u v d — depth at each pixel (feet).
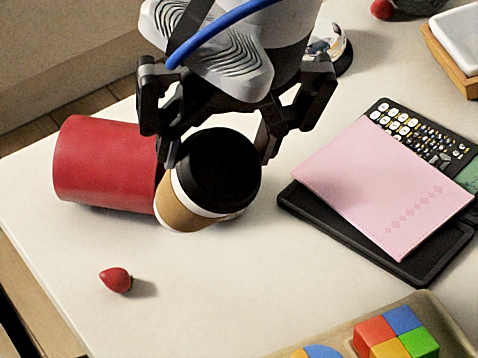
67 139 3.444
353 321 3.216
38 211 3.614
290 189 3.577
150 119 2.635
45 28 6.672
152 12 2.283
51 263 3.476
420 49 3.976
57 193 3.498
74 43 6.864
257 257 3.437
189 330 3.284
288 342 3.234
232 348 3.234
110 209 3.599
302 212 3.510
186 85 2.564
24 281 6.501
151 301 3.359
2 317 4.038
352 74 3.919
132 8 6.945
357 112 3.800
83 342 3.296
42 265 3.473
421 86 3.859
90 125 3.471
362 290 3.333
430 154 3.616
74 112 7.352
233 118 3.821
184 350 3.241
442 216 3.433
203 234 3.509
